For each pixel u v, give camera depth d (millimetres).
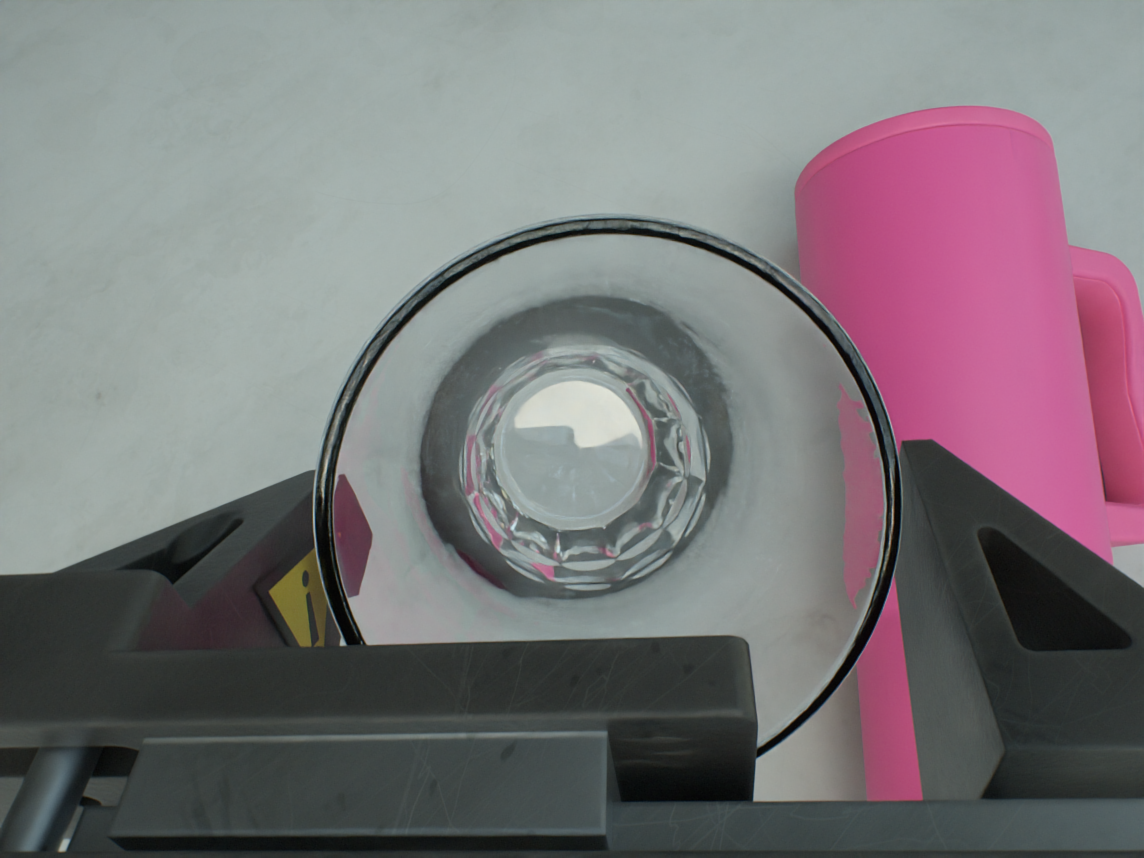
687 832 69
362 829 67
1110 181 384
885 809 69
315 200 412
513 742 71
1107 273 344
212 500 376
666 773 76
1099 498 275
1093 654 94
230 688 74
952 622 103
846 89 406
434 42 430
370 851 63
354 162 416
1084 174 386
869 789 286
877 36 412
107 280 409
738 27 419
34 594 84
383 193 410
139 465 383
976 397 270
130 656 78
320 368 389
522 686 71
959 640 100
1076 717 89
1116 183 384
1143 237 376
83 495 381
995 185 288
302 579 116
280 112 426
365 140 418
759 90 409
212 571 98
